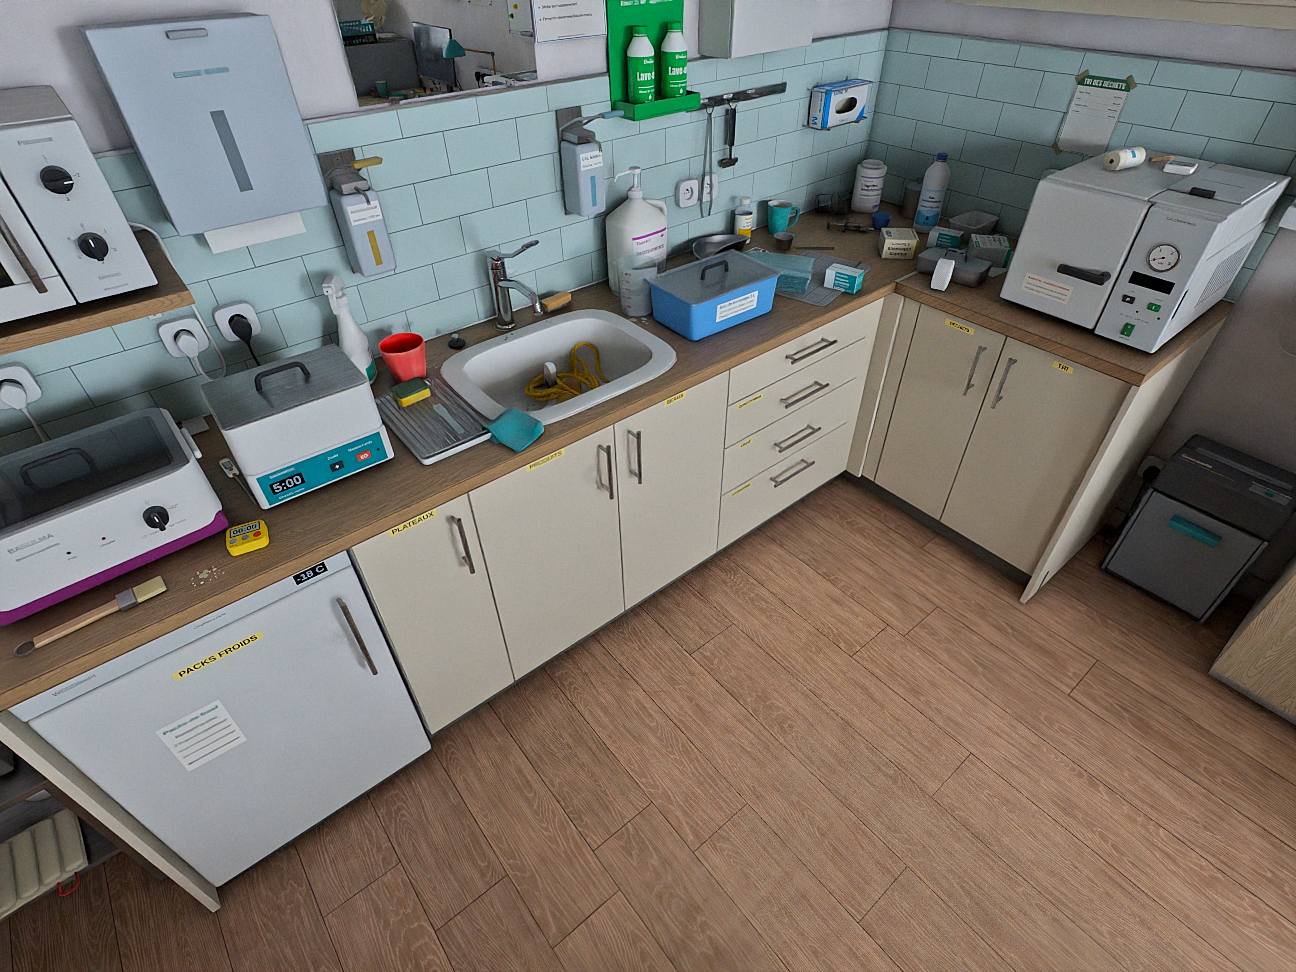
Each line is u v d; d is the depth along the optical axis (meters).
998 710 1.967
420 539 1.457
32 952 1.539
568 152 1.794
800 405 2.192
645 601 2.296
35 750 1.132
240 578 1.199
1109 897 1.594
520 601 1.779
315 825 1.734
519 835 1.719
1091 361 1.759
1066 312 1.837
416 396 1.577
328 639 1.426
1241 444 2.106
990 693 2.010
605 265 2.124
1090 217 1.698
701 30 1.921
